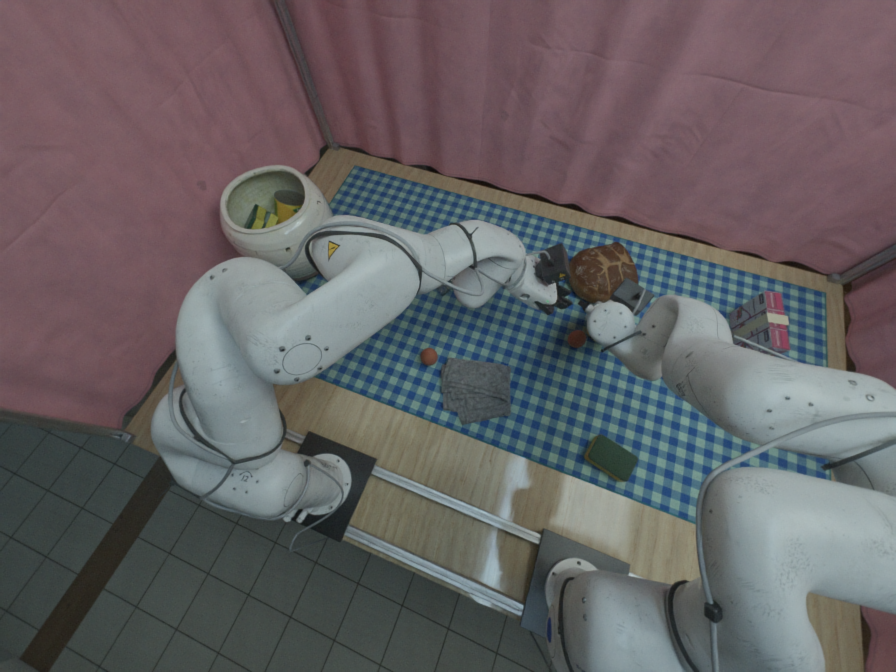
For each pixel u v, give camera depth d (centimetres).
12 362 63.7
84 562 152.8
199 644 140.9
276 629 142.2
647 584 37.9
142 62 66.6
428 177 117.0
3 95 53.0
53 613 146.0
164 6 68.0
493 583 72.7
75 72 58.9
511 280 68.1
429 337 94.3
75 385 74.4
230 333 35.6
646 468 80.6
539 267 70.0
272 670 137.3
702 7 63.3
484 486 79.8
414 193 114.3
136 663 139.1
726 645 27.7
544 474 80.6
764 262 101.6
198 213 86.4
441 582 72.9
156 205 78.5
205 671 137.7
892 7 56.7
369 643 139.9
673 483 79.3
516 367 90.6
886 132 69.5
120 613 145.5
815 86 67.6
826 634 68.7
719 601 26.7
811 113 71.3
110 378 80.5
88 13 58.3
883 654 65.6
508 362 91.2
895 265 88.4
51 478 166.4
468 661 137.1
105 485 164.7
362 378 90.2
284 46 96.0
